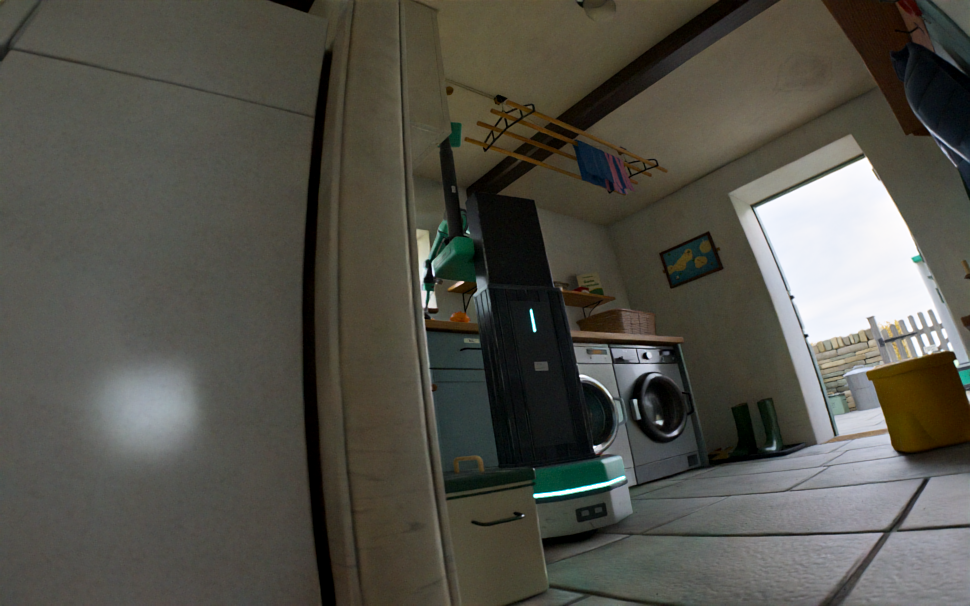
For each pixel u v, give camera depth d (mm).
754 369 2833
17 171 498
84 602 369
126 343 517
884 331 4778
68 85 577
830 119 2591
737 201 3206
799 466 1784
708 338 3133
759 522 1021
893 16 1373
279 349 636
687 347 3252
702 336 3172
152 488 466
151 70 674
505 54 2047
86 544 398
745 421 2667
